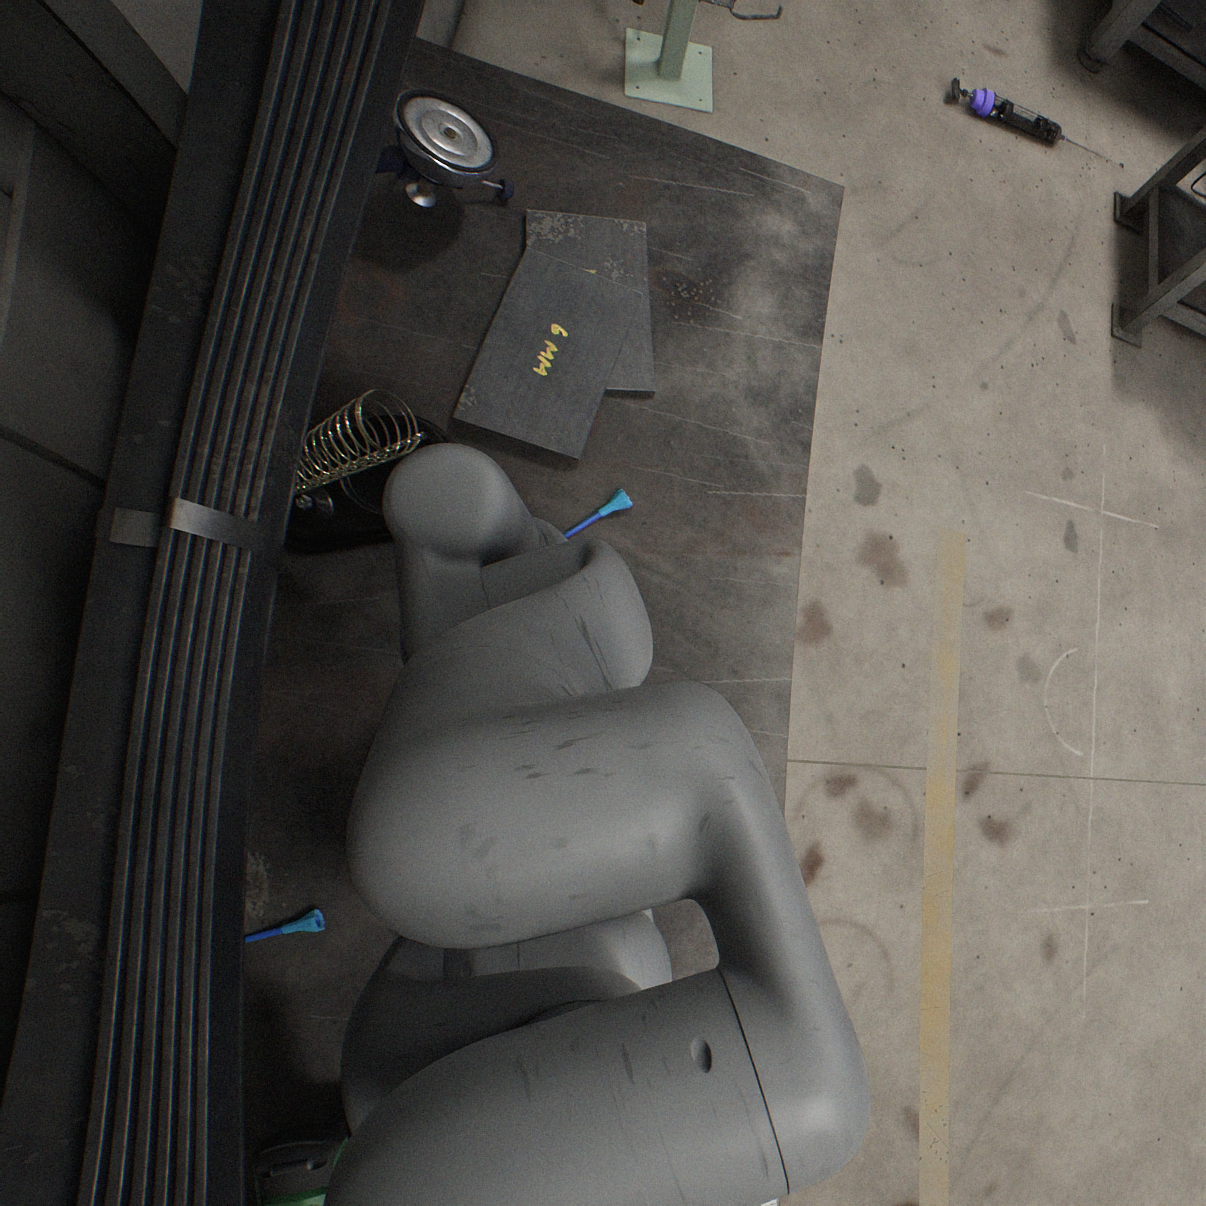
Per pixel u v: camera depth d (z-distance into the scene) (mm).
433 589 389
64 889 241
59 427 534
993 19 2052
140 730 238
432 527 386
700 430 774
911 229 1872
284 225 275
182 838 251
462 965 402
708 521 777
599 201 712
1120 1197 2070
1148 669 2242
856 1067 255
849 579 1743
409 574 383
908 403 1850
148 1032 238
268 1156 384
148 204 557
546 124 677
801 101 1703
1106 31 2120
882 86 1834
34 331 510
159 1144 239
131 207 560
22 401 504
